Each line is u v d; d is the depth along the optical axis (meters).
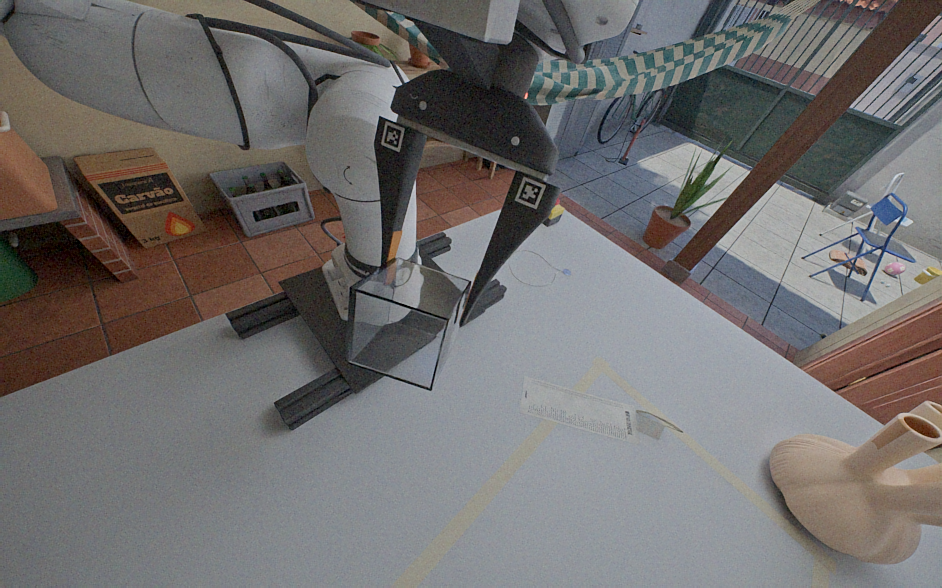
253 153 1.848
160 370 0.488
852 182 4.205
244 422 0.464
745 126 4.672
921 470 0.465
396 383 0.552
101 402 0.444
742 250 3.004
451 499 0.453
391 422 0.507
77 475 0.389
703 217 3.328
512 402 0.573
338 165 0.284
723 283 2.543
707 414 0.645
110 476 0.395
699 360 0.743
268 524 0.395
